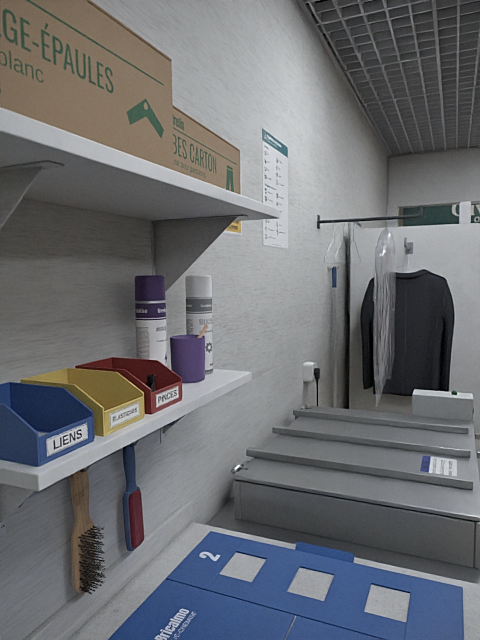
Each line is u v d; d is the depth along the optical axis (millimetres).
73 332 918
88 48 550
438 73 2907
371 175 4047
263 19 1758
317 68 2438
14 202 584
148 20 1113
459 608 967
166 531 1205
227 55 1494
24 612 828
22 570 822
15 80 463
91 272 960
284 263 2043
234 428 1613
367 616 948
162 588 1040
